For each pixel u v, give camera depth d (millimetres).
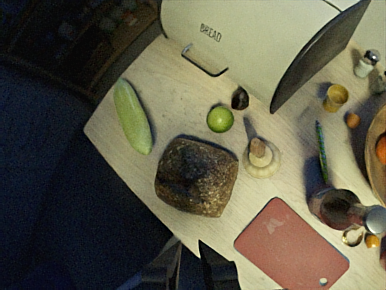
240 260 479
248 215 465
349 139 442
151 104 426
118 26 889
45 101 624
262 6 250
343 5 232
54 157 935
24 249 1038
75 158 1141
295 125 438
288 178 454
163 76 415
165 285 140
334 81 422
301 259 471
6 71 350
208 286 187
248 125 438
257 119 436
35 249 1240
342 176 454
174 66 412
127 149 440
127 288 601
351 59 413
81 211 1197
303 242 466
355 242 470
